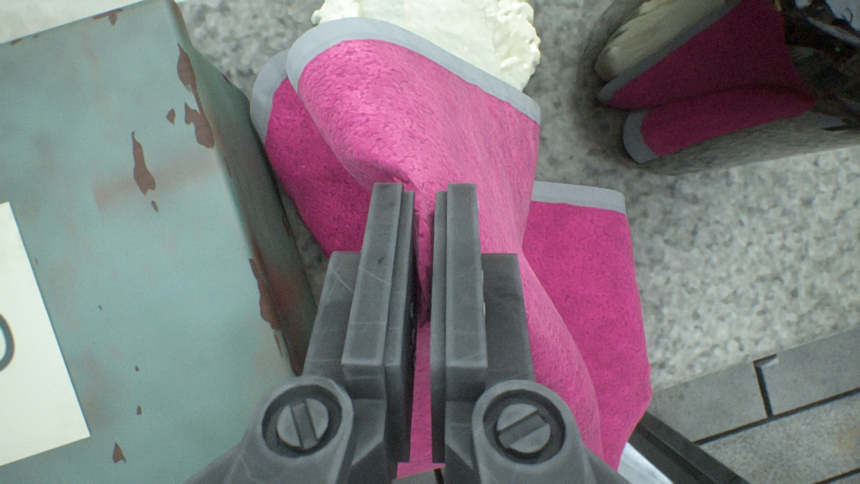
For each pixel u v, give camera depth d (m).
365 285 0.074
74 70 0.126
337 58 0.115
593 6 0.209
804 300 0.216
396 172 0.098
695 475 0.452
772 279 0.215
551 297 0.204
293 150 0.186
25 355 0.127
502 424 0.061
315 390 0.066
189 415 0.129
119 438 0.129
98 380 0.128
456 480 0.069
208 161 0.129
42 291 0.127
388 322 0.070
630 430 0.215
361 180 0.111
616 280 0.200
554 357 0.130
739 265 0.214
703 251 0.213
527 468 0.057
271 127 0.184
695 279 0.213
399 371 0.067
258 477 0.057
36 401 0.127
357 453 0.064
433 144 0.109
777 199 0.214
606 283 0.201
